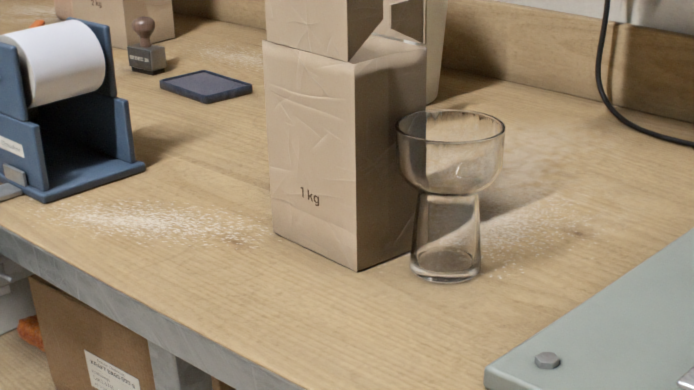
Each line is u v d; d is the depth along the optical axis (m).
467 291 0.781
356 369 0.678
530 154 1.064
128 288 0.792
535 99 1.249
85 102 1.041
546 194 0.961
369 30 0.730
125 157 1.025
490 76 1.342
